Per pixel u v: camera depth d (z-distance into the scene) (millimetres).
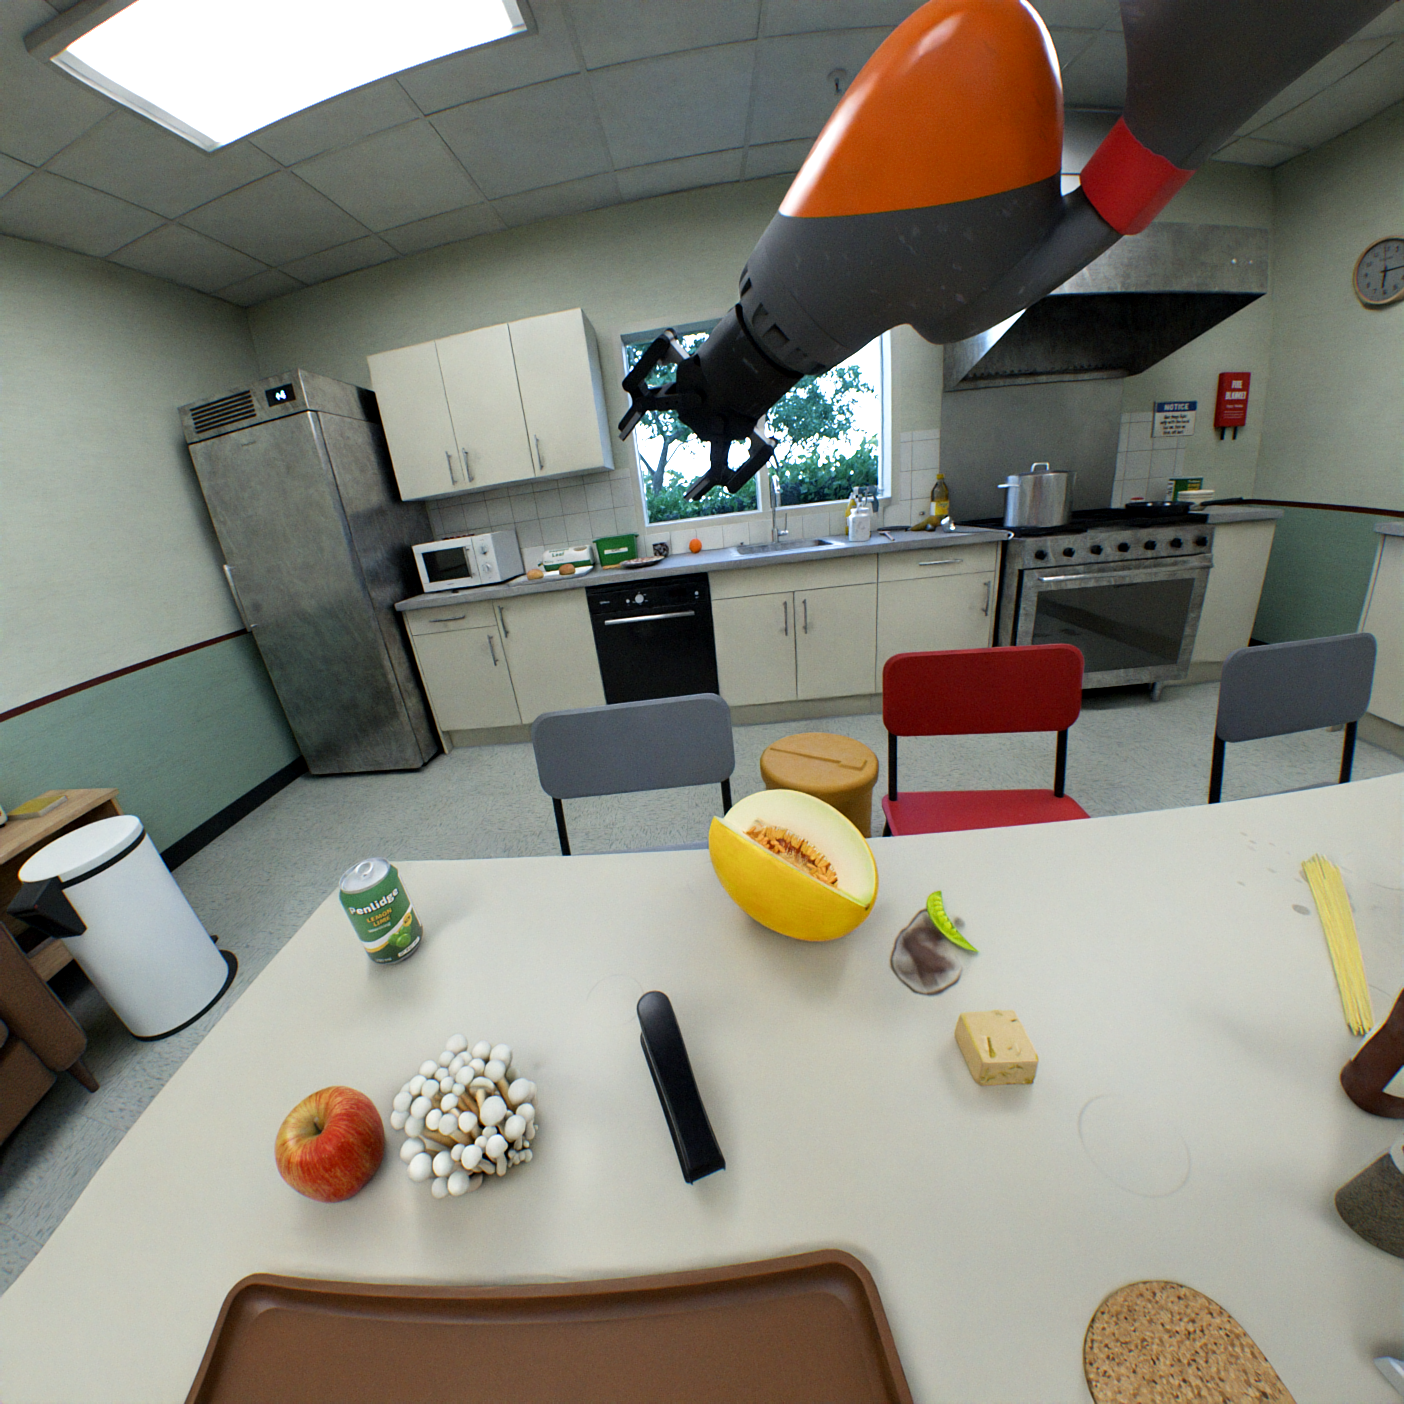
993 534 2108
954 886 538
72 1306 215
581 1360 228
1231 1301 186
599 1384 216
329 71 1193
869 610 2314
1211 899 453
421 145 1639
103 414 1783
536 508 2816
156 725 1982
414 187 1873
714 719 1013
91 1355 196
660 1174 324
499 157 1793
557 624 2458
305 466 2050
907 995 428
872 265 256
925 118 198
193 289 2168
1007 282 248
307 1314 243
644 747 1030
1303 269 1874
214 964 1342
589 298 2414
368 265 2398
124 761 1831
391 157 1665
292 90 1220
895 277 257
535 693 2606
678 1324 242
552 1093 387
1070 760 1927
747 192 2192
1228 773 1669
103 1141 899
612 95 1556
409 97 1391
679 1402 206
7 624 1438
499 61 1327
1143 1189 259
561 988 484
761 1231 285
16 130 911
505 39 1215
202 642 2237
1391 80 1220
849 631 2358
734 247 2285
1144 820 579
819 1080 372
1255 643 2537
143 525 1971
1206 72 135
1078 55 1355
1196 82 141
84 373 1689
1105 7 1117
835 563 2249
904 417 2503
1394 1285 172
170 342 2076
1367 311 1629
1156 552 1969
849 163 228
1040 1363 193
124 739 1840
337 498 2122
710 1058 401
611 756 1036
